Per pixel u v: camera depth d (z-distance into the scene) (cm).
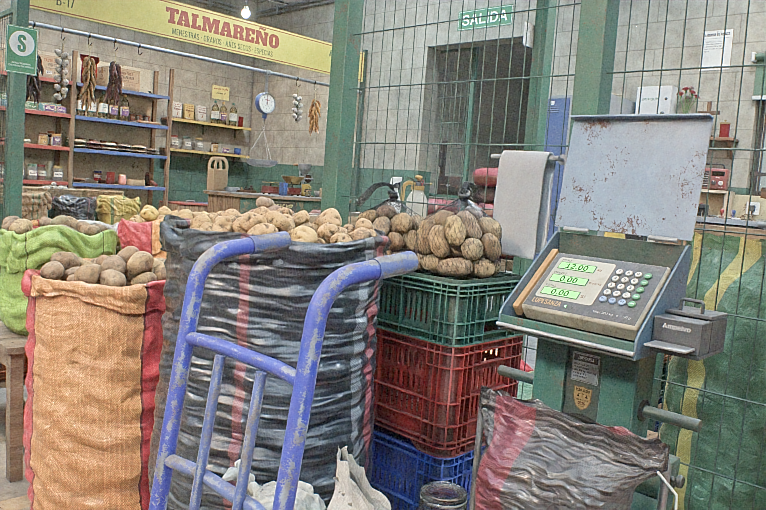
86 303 167.1
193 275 119.3
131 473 173.8
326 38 752.2
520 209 194.0
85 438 169.5
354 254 146.2
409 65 668.7
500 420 129.9
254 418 104.7
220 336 143.0
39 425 171.2
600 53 180.5
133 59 733.0
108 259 175.9
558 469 116.1
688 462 182.5
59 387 168.9
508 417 129.6
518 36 582.2
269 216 151.8
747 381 172.8
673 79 491.8
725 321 129.1
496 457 124.1
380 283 163.2
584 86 184.0
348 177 257.8
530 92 357.1
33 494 177.4
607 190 148.8
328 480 147.5
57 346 168.6
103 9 498.8
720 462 176.8
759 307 158.1
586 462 115.0
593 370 140.8
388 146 690.2
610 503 111.7
